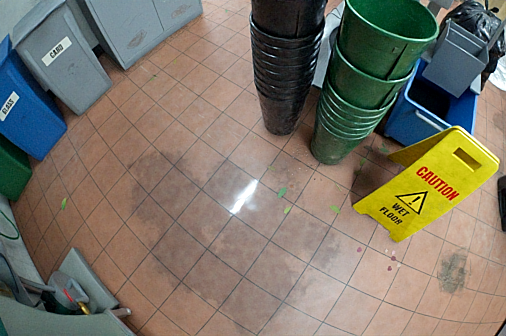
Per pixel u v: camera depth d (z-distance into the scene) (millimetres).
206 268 785
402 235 827
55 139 1018
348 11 488
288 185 1035
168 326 588
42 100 888
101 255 726
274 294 740
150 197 944
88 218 820
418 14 544
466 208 942
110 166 1008
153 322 584
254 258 830
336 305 710
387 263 814
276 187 1026
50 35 774
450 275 735
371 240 882
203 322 632
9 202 666
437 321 588
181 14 1633
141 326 552
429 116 842
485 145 1176
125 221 854
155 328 566
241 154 1116
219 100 1303
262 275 787
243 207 962
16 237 463
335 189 1029
